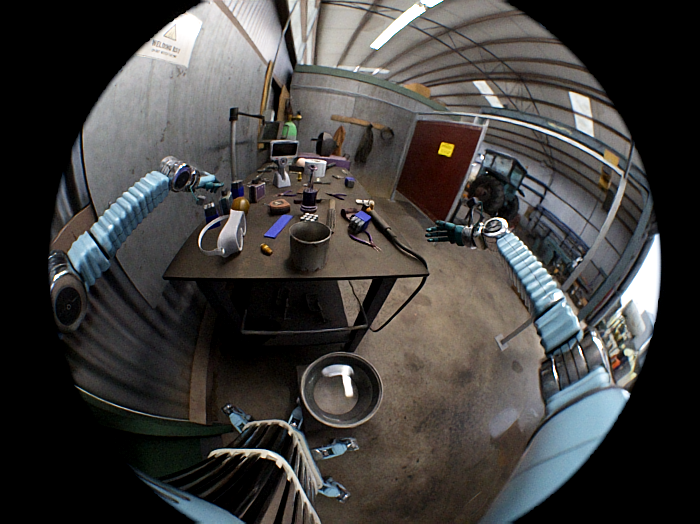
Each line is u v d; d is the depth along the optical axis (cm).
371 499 29.5
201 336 61.7
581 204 317.4
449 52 200.1
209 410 39.1
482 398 84.5
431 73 435.1
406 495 30.4
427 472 43.5
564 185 400.9
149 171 19.7
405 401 85.4
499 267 257.7
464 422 70.6
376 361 106.0
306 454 38.7
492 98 386.2
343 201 79.9
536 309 14.8
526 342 130.4
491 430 60.3
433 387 94.0
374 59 378.7
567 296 278.5
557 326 10.2
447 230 45.1
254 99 75.0
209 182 32.2
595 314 176.6
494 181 494.1
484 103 466.9
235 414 44.8
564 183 397.1
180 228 42.1
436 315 146.6
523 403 71.9
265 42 45.0
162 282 32.4
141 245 22.5
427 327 134.7
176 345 42.3
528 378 92.5
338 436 63.6
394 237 57.9
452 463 45.8
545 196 554.2
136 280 20.4
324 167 108.1
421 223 307.2
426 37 159.2
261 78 67.3
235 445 21.3
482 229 30.9
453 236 42.6
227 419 52.4
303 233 43.5
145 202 13.2
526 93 188.2
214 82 27.4
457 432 65.1
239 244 41.3
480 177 555.1
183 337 48.3
